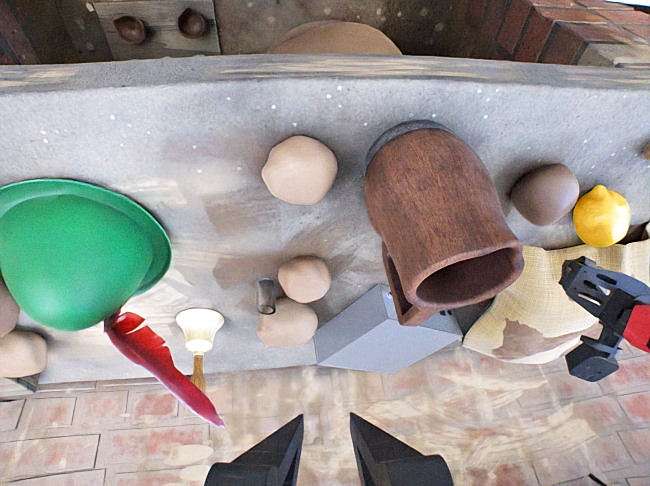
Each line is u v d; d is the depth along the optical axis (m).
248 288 0.593
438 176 0.318
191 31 0.931
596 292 0.432
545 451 0.797
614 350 0.412
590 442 0.813
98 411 0.798
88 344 0.675
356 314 0.652
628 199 0.546
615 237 0.487
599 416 0.852
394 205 0.336
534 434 0.819
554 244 0.618
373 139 0.401
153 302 0.589
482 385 0.892
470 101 0.375
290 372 0.896
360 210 0.487
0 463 0.717
